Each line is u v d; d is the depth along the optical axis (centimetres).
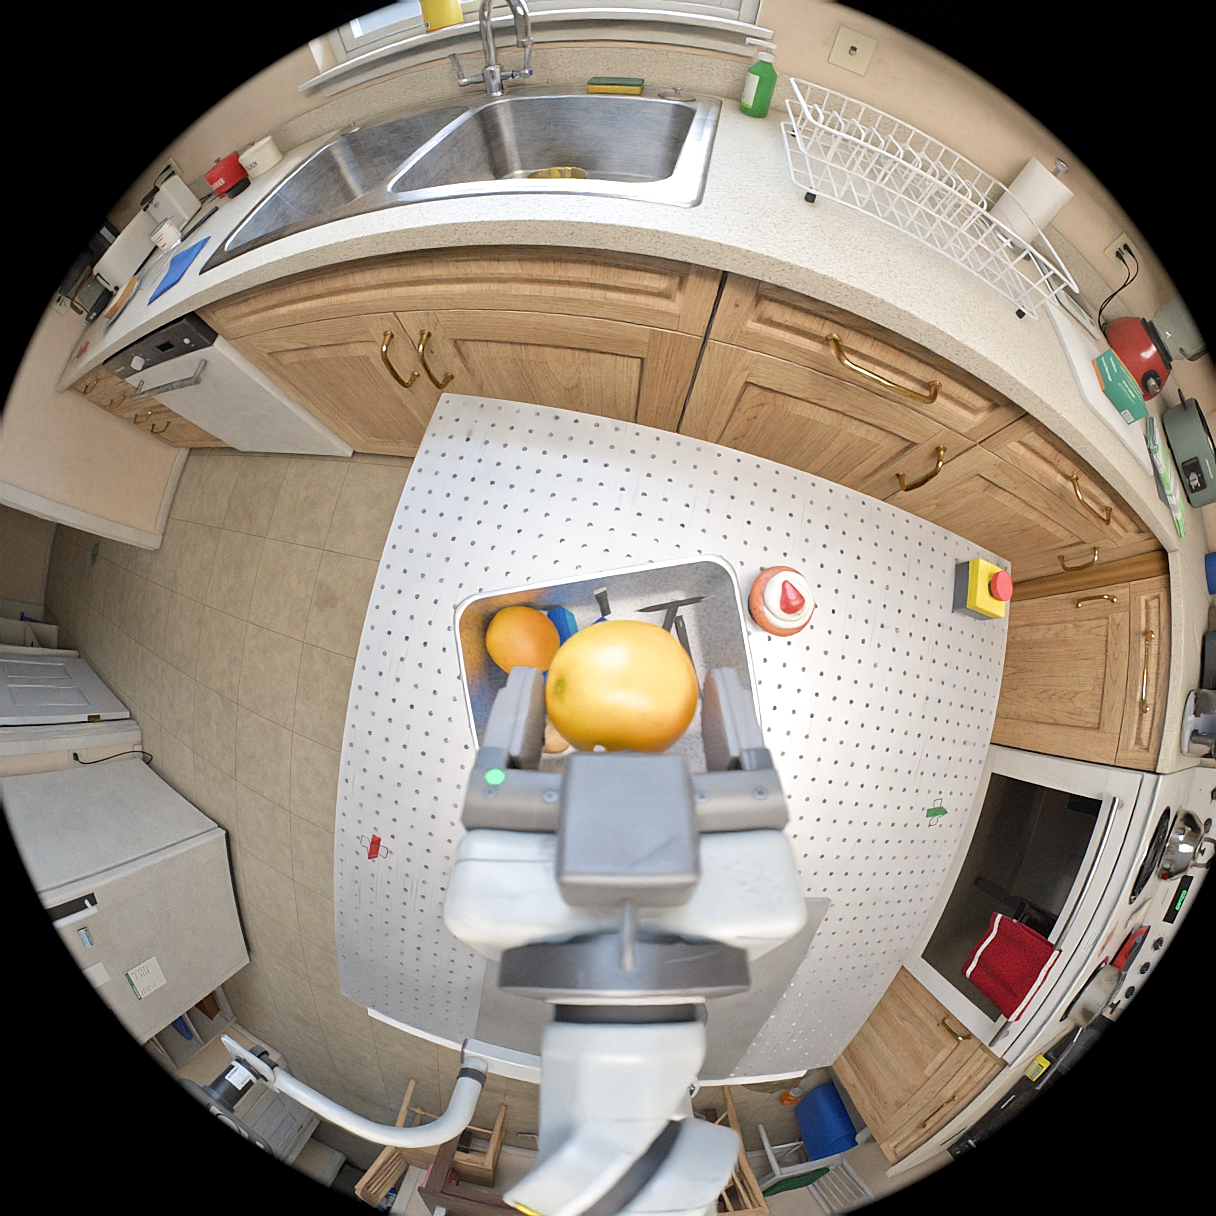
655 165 50.8
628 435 50.6
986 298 31.8
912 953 82.6
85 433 57.2
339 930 43.5
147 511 106.4
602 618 44.2
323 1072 92.3
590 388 67.3
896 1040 66.0
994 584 42.2
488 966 42.7
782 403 59.6
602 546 49.2
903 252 31.7
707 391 61.3
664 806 9.3
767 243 30.7
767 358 49.8
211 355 50.4
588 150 48.5
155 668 113.3
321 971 103.2
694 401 65.0
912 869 45.7
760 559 49.4
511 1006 42.0
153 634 114.6
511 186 31.0
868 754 47.4
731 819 11.1
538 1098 98.5
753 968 43.2
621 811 9.2
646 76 33.8
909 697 48.1
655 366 57.8
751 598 44.5
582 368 61.7
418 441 100.4
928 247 32.3
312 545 119.3
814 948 44.6
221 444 109.3
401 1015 41.9
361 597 118.1
